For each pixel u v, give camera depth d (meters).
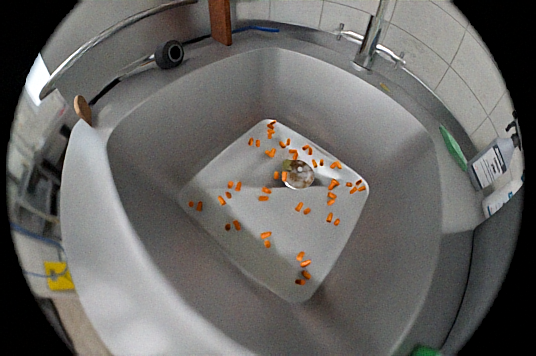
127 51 0.187
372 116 0.243
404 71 0.201
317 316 0.164
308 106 0.344
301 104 0.354
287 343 0.077
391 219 0.191
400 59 0.142
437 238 0.075
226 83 0.258
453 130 0.166
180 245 0.140
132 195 0.120
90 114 0.151
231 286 0.146
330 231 0.317
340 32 0.188
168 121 0.211
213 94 0.254
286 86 0.337
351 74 0.209
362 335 0.073
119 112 0.144
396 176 0.250
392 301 0.081
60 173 0.658
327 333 0.110
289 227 0.320
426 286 0.054
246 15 0.335
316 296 0.230
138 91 0.170
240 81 0.283
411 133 0.193
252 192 0.356
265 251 0.295
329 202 0.337
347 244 0.291
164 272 0.074
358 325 0.092
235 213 0.331
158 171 0.251
